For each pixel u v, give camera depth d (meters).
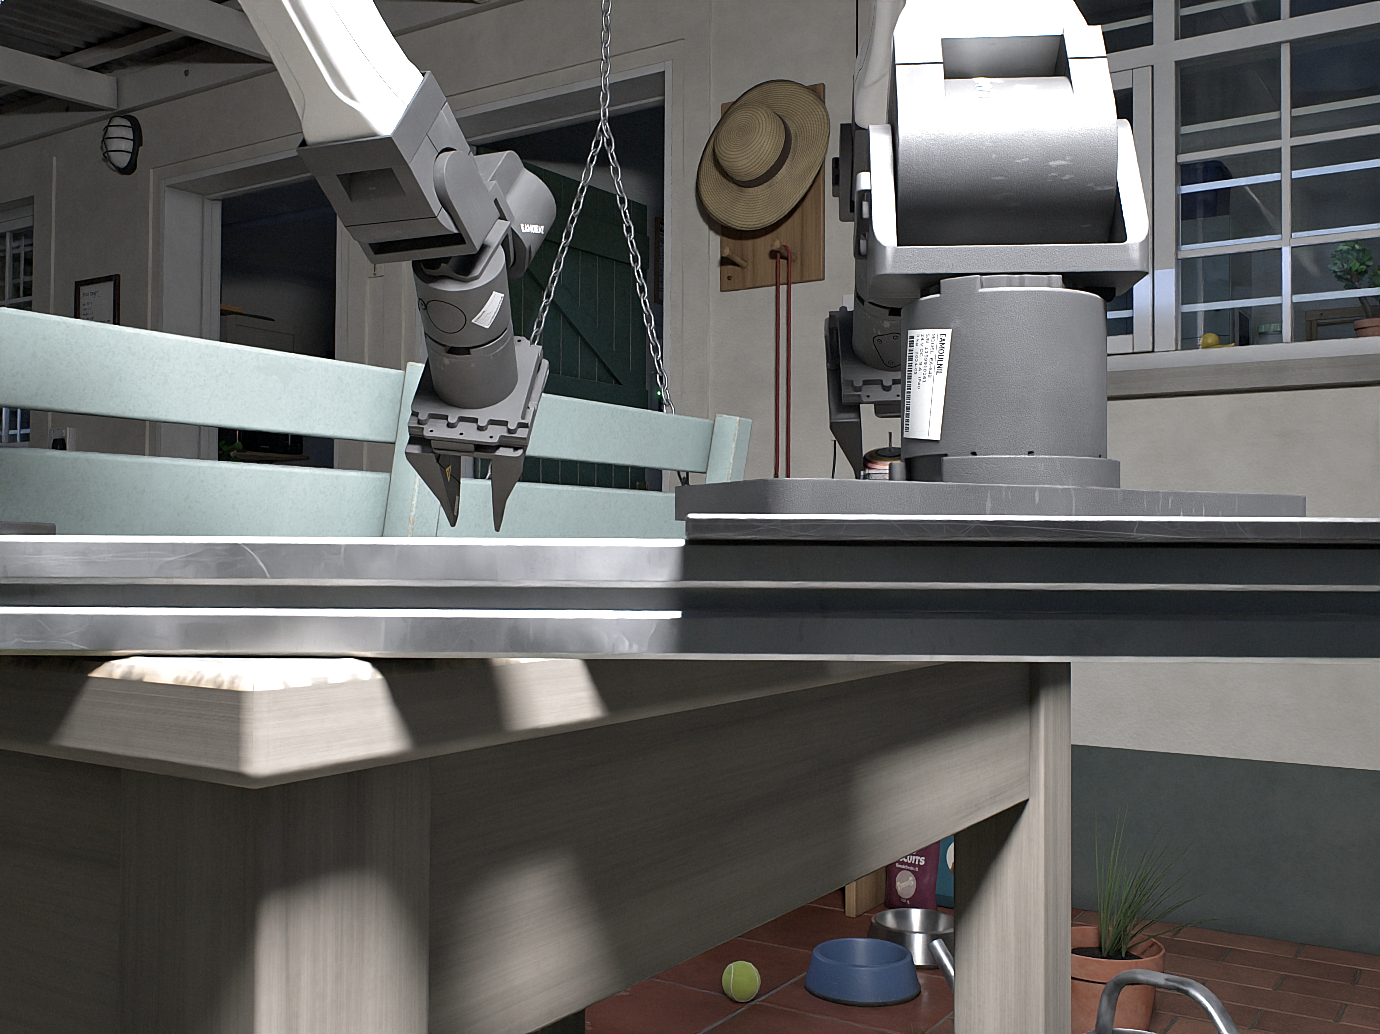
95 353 1.054
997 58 0.438
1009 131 0.405
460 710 0.356
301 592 0.335
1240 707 2.681
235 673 0.305
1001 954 0.838
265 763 0.302
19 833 0.397
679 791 0.496
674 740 0.493
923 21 0.438
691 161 3.425
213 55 4.456
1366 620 0.329
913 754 0.678
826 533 0.314
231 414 1.171
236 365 1.166
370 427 1.308
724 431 1.816
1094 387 0.391
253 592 0.335
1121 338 2.882
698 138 3.415
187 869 0.341
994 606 0.335
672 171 3.471
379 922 0.358
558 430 1.551
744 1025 2.136
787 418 3.190
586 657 0.331
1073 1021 2.021
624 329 4.737
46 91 4.521
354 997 0.350
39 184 5.047
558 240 4.414
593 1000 0.450
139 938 0.351
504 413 0.875
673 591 0.335
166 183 4.640
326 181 0.760
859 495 0.347
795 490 0.340
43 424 4.994
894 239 0.400
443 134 0.761
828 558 0.330
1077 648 0.329
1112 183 0.403
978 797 0.755
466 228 0.770
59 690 0.340
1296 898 2.608
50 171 5.009
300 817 0.335
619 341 4.713
